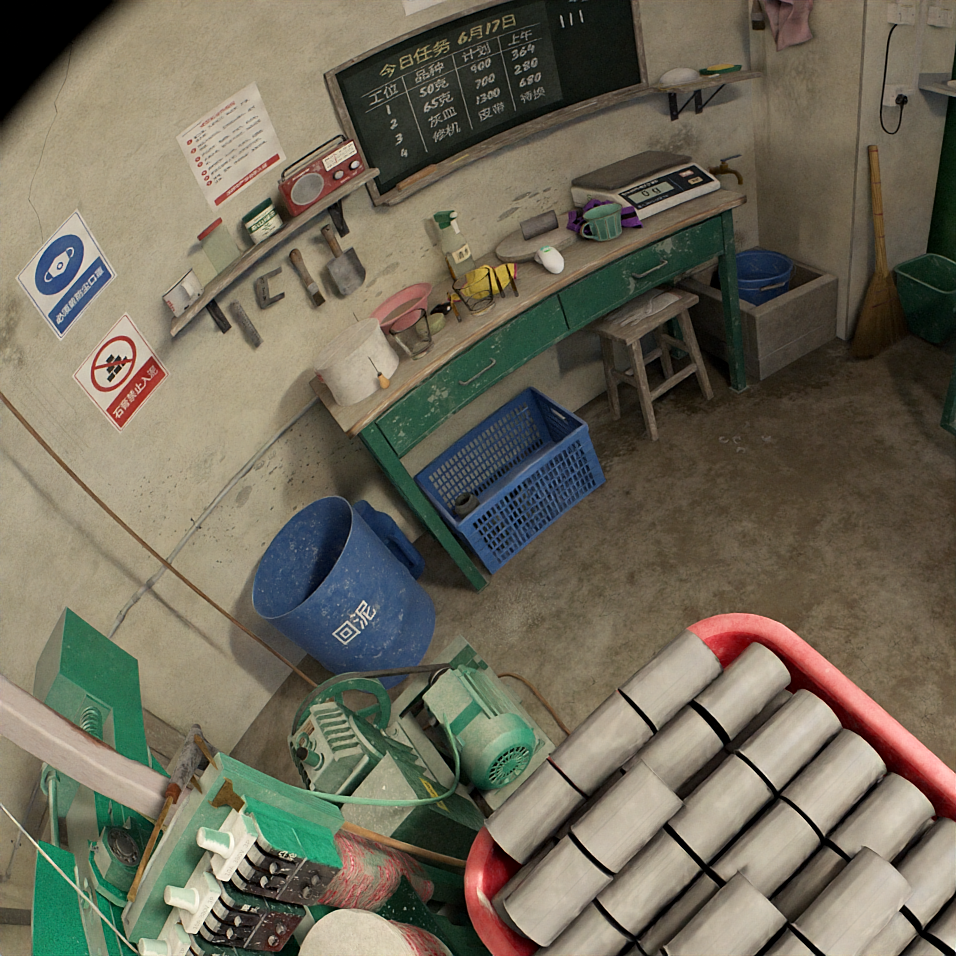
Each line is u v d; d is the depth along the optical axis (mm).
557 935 590
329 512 1340
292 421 1104
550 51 691
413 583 1606
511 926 613
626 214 1147
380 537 1541
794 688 762
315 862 512
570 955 587
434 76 558
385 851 796
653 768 657
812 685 725
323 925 617
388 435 1119
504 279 1110
